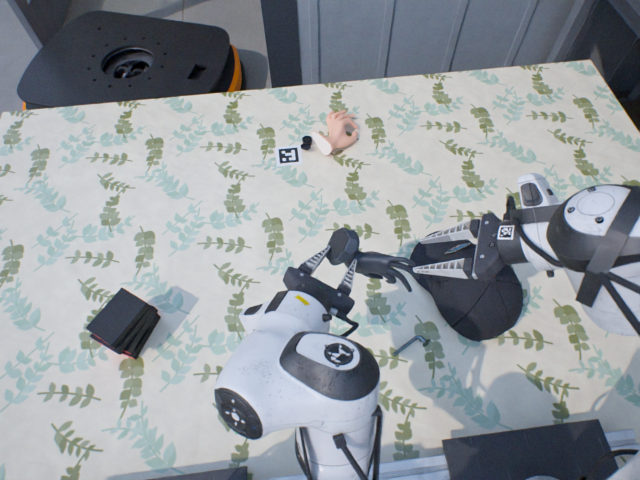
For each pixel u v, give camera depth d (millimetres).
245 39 2806
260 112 1301
